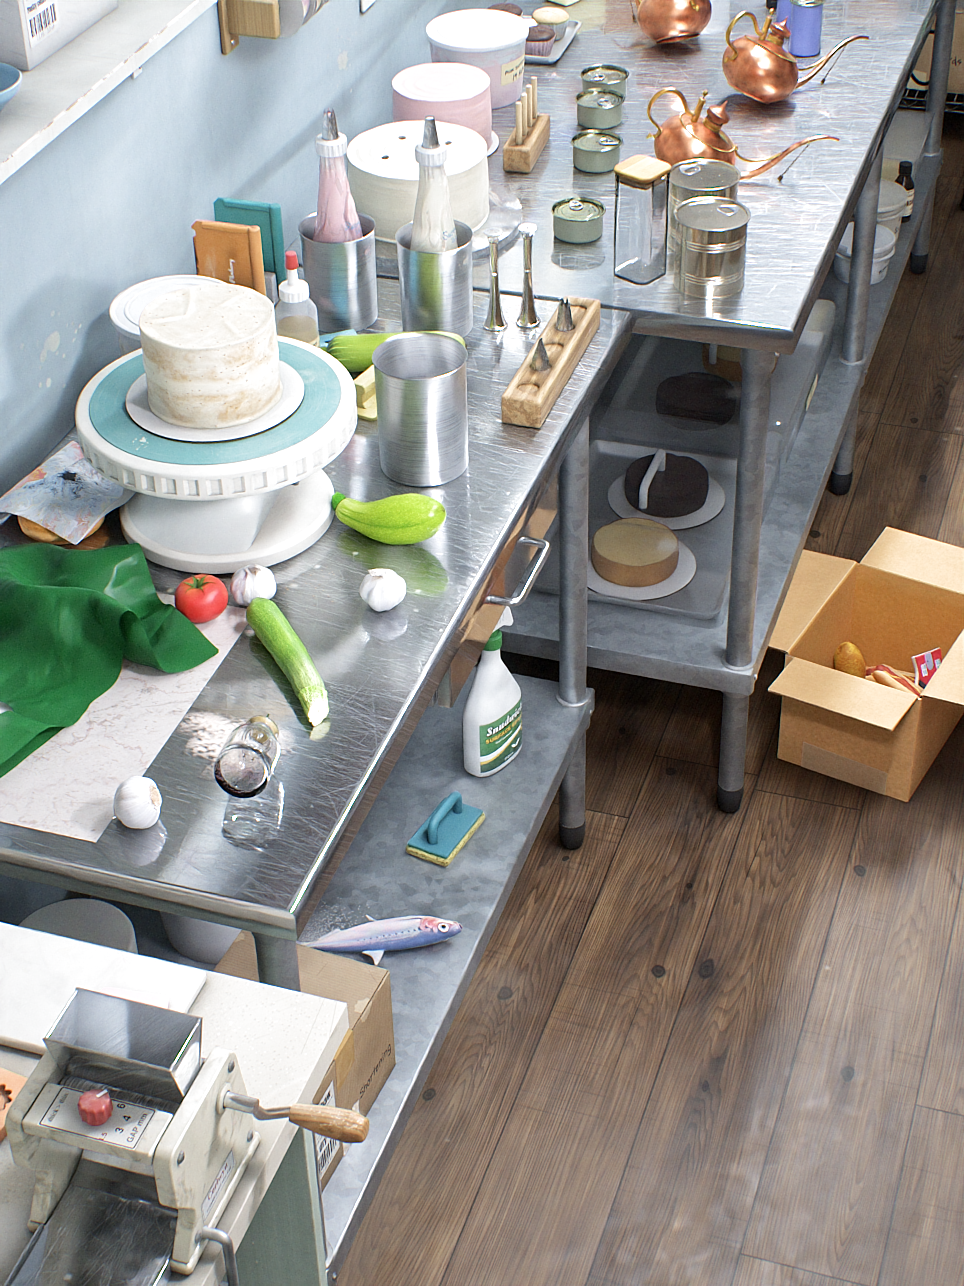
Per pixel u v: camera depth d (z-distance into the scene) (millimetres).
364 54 3483
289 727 2173
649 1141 2901
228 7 2925
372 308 2854
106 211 2707
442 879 2894
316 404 2379
